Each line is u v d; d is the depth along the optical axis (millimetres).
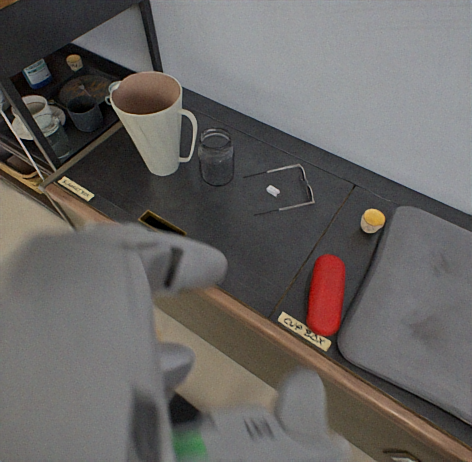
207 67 878
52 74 1106
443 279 627
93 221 742
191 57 885
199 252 162
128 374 59
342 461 90
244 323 648
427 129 671
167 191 779
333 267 638
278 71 768
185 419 326
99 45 1065
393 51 605
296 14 654
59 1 656
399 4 550
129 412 55
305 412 103
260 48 751
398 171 779
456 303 601
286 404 104
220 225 732
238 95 888
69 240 89
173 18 827
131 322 68
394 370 542
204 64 877
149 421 56
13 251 79
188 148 851
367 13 585
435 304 600
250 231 724
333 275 629
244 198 770
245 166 821
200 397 979
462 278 627
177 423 325
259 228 729
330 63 686
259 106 874
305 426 96
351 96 711
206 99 951
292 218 743
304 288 630
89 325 62
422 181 762
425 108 644
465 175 695
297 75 748
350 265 684
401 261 641
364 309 594
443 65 576
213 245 706
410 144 714
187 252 157
